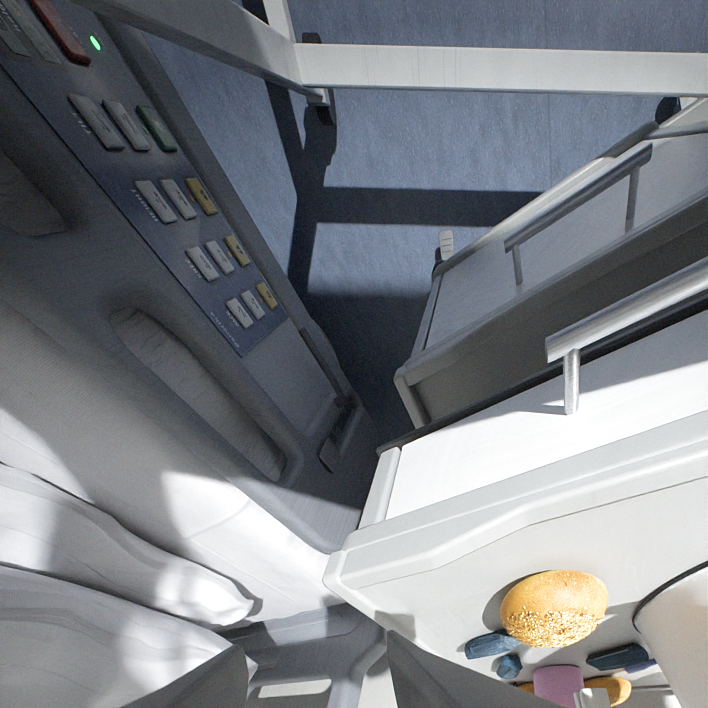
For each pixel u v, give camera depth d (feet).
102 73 0.876
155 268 0.917
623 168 0.821
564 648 0.926
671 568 0.527
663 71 1.198
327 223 1.921
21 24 0.725
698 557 0.497
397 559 0.439
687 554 0.490
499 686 0.198
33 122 0.710
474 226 1.918
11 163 0.746
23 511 0.967
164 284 0.935
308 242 1.994
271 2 1.104
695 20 1.370
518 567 0.535
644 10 1.354
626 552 0.489
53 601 0.950
